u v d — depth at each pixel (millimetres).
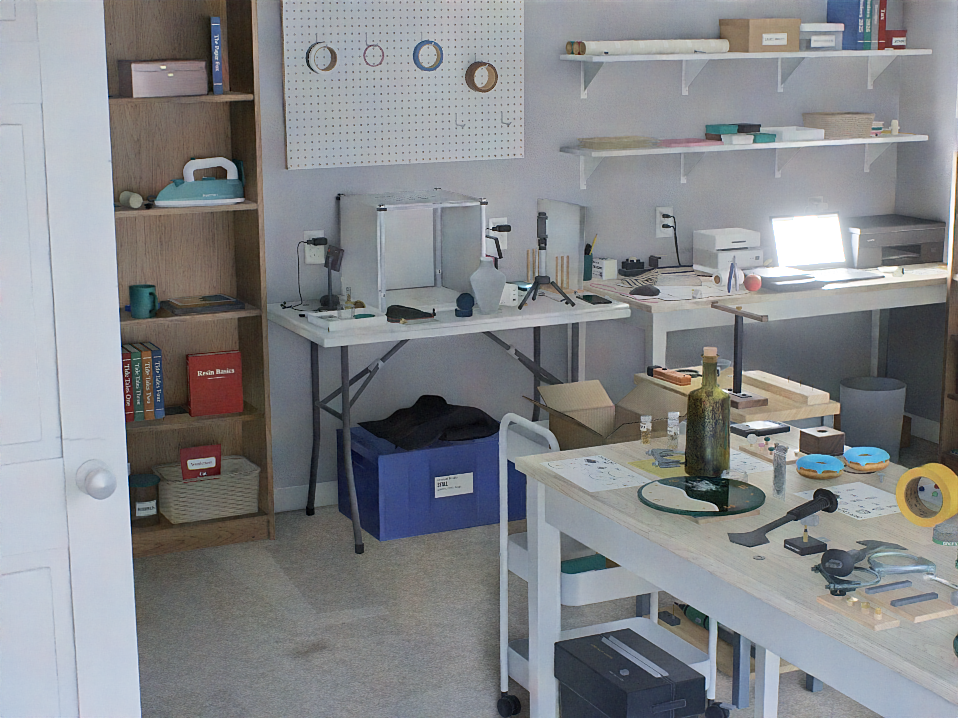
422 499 5497
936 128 6463
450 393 6001
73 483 2849
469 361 6011
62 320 2789
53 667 2894
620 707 3353
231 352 5388
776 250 6113
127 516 2906
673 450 3607
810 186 6531
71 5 2702
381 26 5602
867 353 6812
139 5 5231
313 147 5576
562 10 5915
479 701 4198
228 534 5433
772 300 5750
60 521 2851
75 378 2818
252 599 4933
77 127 2743
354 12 5551
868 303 5984
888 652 2513
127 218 5339
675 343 6388
